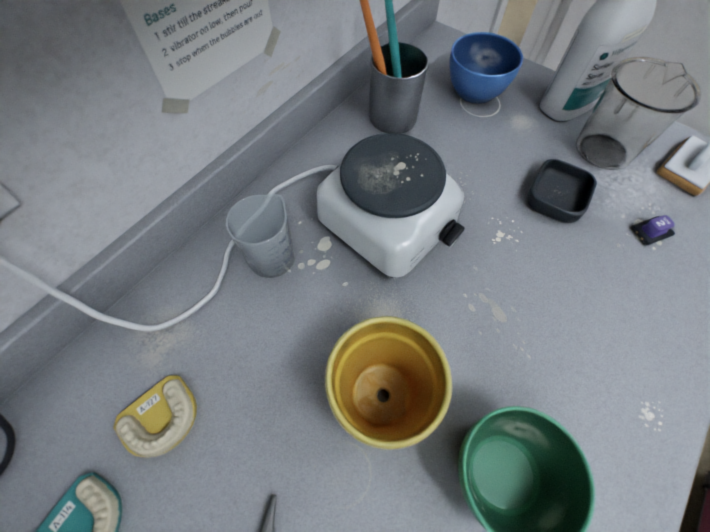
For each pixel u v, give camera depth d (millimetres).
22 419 379
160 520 341
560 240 483
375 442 285
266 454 366
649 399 393
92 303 408
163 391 378
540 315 435
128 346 414
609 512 347
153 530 337
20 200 308
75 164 334
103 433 373
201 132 427
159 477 356
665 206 509
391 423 370
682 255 474
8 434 351
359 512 345
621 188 523
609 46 474
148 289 446
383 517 343
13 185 303
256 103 472
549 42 1858
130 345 414
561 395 394
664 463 366
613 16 452
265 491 352
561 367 408
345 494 351
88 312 371
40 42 269
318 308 437
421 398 354
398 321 330
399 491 353
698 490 1133
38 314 367
